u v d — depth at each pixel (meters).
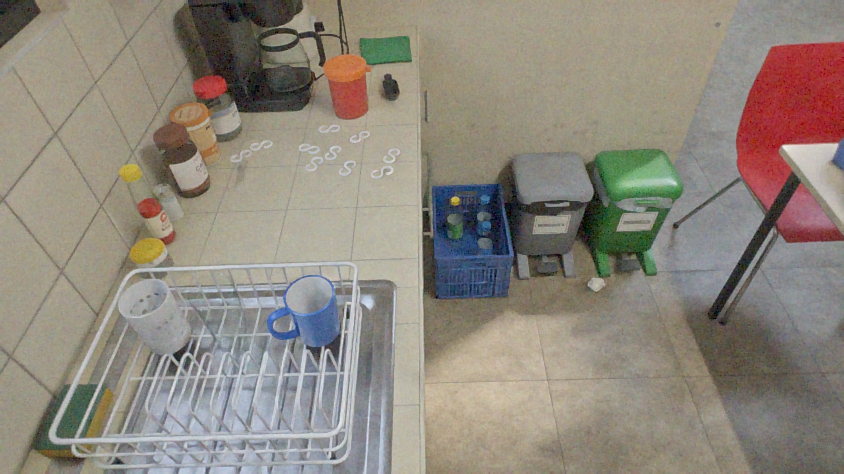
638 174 1.928
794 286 2.042
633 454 1.630
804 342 1.874
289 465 0.763
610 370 1.830
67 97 0.901
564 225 2.011
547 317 1.993
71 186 0.904
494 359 1.879
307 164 1.230
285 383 0.851
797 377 1.782
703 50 1.792
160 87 1.217
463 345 1.924
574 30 1.741
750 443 1.638
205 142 1.199
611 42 1.771
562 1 1.673
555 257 2.197
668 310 1.991
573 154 2.031
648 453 1.630
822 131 1.841
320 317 0.810
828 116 1.812
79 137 0.928
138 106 1.122
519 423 1.714
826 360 1.821
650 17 1.711
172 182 1.215
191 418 0.816
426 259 2.219
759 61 3.208
